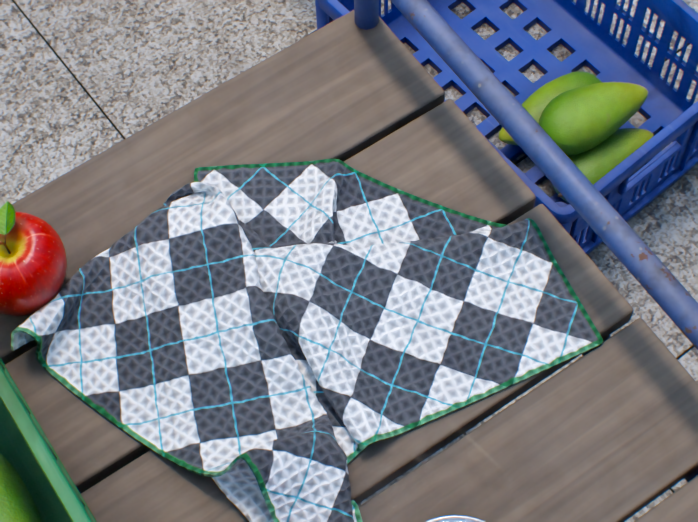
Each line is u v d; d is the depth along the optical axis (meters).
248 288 1.026
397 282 1.052
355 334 1.034
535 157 1.005
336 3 1.501
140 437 1.008
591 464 0.994
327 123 1.134
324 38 1.173
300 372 1.017
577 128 1.484
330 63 1.161
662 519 0.974
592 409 1.014
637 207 1.542
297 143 1.125
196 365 1.022
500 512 0.979
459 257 1.062
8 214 1.006
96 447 1.009
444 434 1.008
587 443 1.002
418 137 1.125
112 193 1.108
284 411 1.011
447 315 1.048
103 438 1.012
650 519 0.974
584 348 1.033
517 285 1.058
